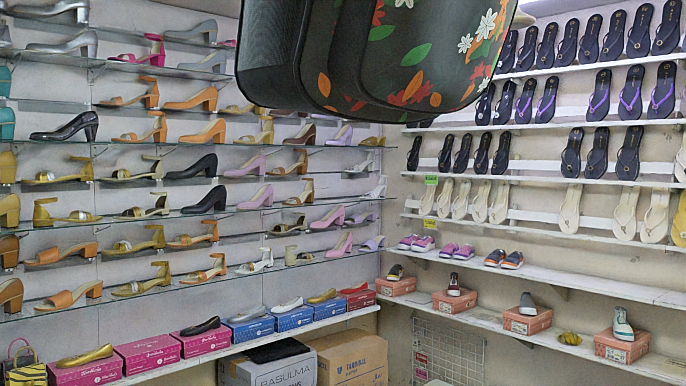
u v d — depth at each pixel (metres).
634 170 2.218
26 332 2.064
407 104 0.586
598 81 2.354
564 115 2.432
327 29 0.543
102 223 2.015
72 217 2.052
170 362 2.251
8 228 1.869
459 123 2.944
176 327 2.493
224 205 2.461
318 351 2.874
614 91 2.339
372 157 3.288
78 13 2.052
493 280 2.835
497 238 2.804
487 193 2.781
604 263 2.407
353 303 3.000
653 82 2.225
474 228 2.906
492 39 0.608
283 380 2.550
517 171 2.679
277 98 0.607
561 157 2.431
